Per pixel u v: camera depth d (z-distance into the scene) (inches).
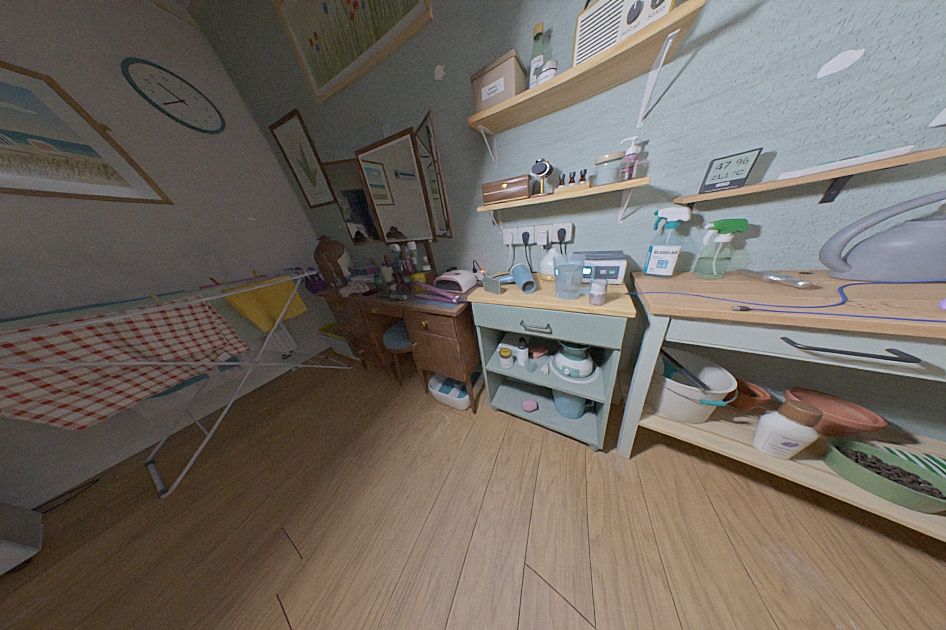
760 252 28.23
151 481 47.23
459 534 30.80
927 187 23.44
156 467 49.75
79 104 47.70
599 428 35.20
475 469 37.44
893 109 22.49
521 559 28.27
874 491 25.34
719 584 26.50
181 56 55.70
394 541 31.33
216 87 59.08
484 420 45.65
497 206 33.15
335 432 48.43
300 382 66.70
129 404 40.56
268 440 49.71
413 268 52.26
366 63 40.61
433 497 34.82
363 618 26.96
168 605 32.16
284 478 41.66
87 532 42.22
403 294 40.16
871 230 25.11
